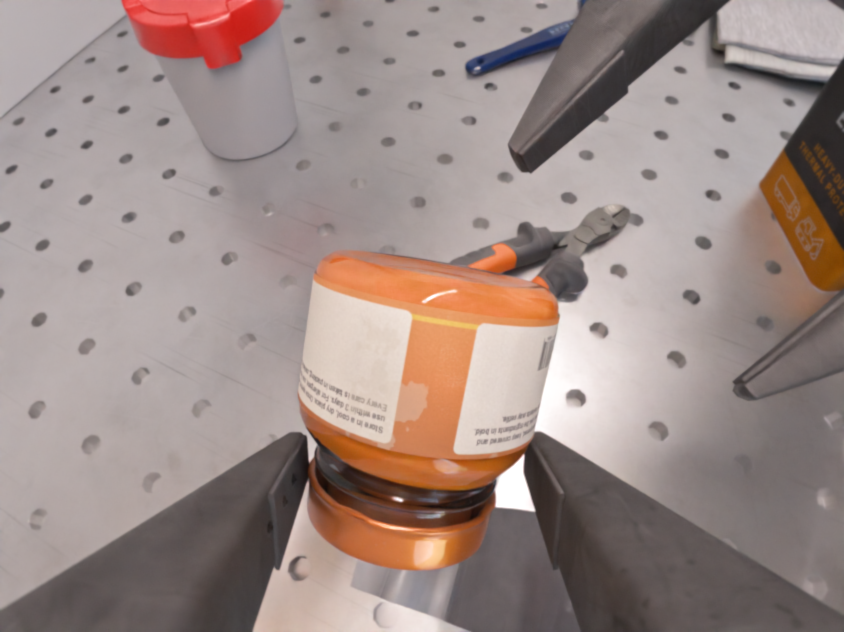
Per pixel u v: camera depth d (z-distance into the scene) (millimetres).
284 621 257
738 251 362
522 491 286
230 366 331
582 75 126
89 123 463
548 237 348
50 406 321
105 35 541
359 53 495
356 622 256
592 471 114
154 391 324
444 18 522
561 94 128
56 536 280
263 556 101
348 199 399
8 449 307
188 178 418
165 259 377
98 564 77
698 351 324
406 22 520
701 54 481
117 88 488
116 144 445
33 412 324
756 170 402
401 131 436
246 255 376
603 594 82
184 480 295
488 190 398
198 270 371
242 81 362
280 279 364
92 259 380
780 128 426
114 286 367
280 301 355
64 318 354
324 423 113
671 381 315
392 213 390
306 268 368
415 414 104
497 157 416
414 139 430
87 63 522
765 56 459
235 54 336
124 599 69
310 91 468
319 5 545
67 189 420
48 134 464
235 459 301
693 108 441
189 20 311
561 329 336
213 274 368
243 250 378
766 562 260
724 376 315
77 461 302
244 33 331
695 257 361
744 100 446
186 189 412
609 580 80
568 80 127
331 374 111
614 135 425
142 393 324
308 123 446
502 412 109
